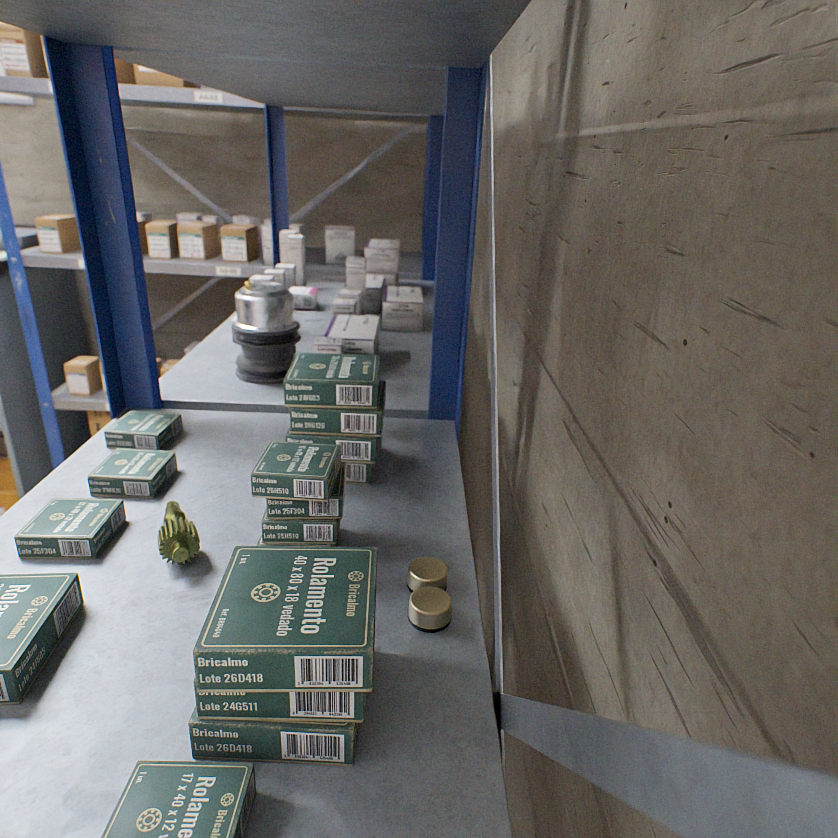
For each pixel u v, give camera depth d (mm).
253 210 1995
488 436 1061
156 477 556
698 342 306
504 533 857
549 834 559
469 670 386
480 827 298
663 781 138
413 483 599
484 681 379
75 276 2035
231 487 577
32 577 410
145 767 298
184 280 2083
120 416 713
